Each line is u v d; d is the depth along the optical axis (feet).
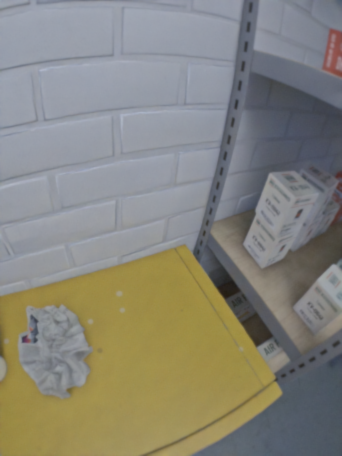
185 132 1.443
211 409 1.119
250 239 1.797
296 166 2.218
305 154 2.156
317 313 1.217
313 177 1.484
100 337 1.502
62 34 0.852
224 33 1.085
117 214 1.670
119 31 0.938
